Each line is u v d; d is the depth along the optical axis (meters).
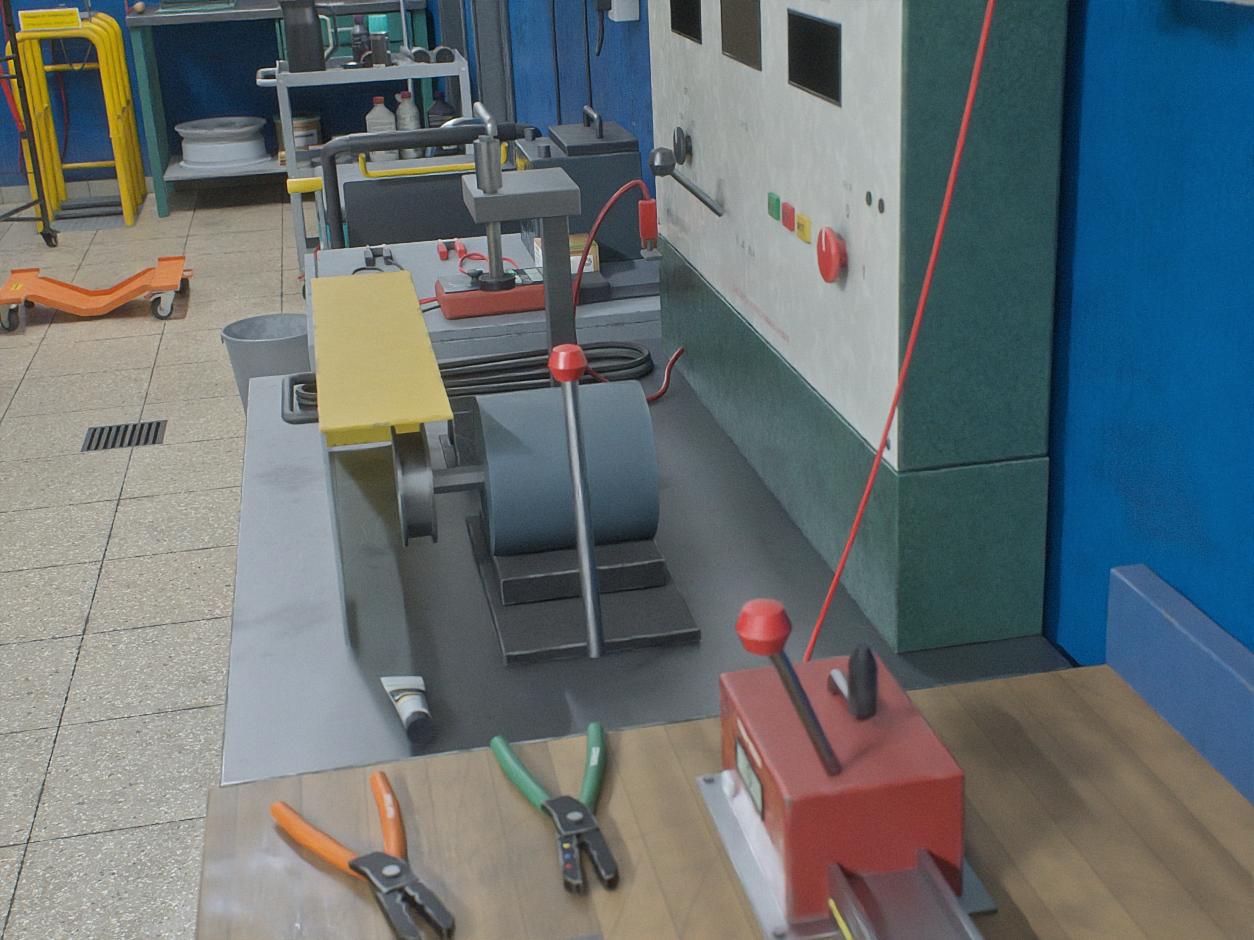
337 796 1.149
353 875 1.060
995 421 1.337
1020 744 1.171
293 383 1.680
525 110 4.653
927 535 1.360
